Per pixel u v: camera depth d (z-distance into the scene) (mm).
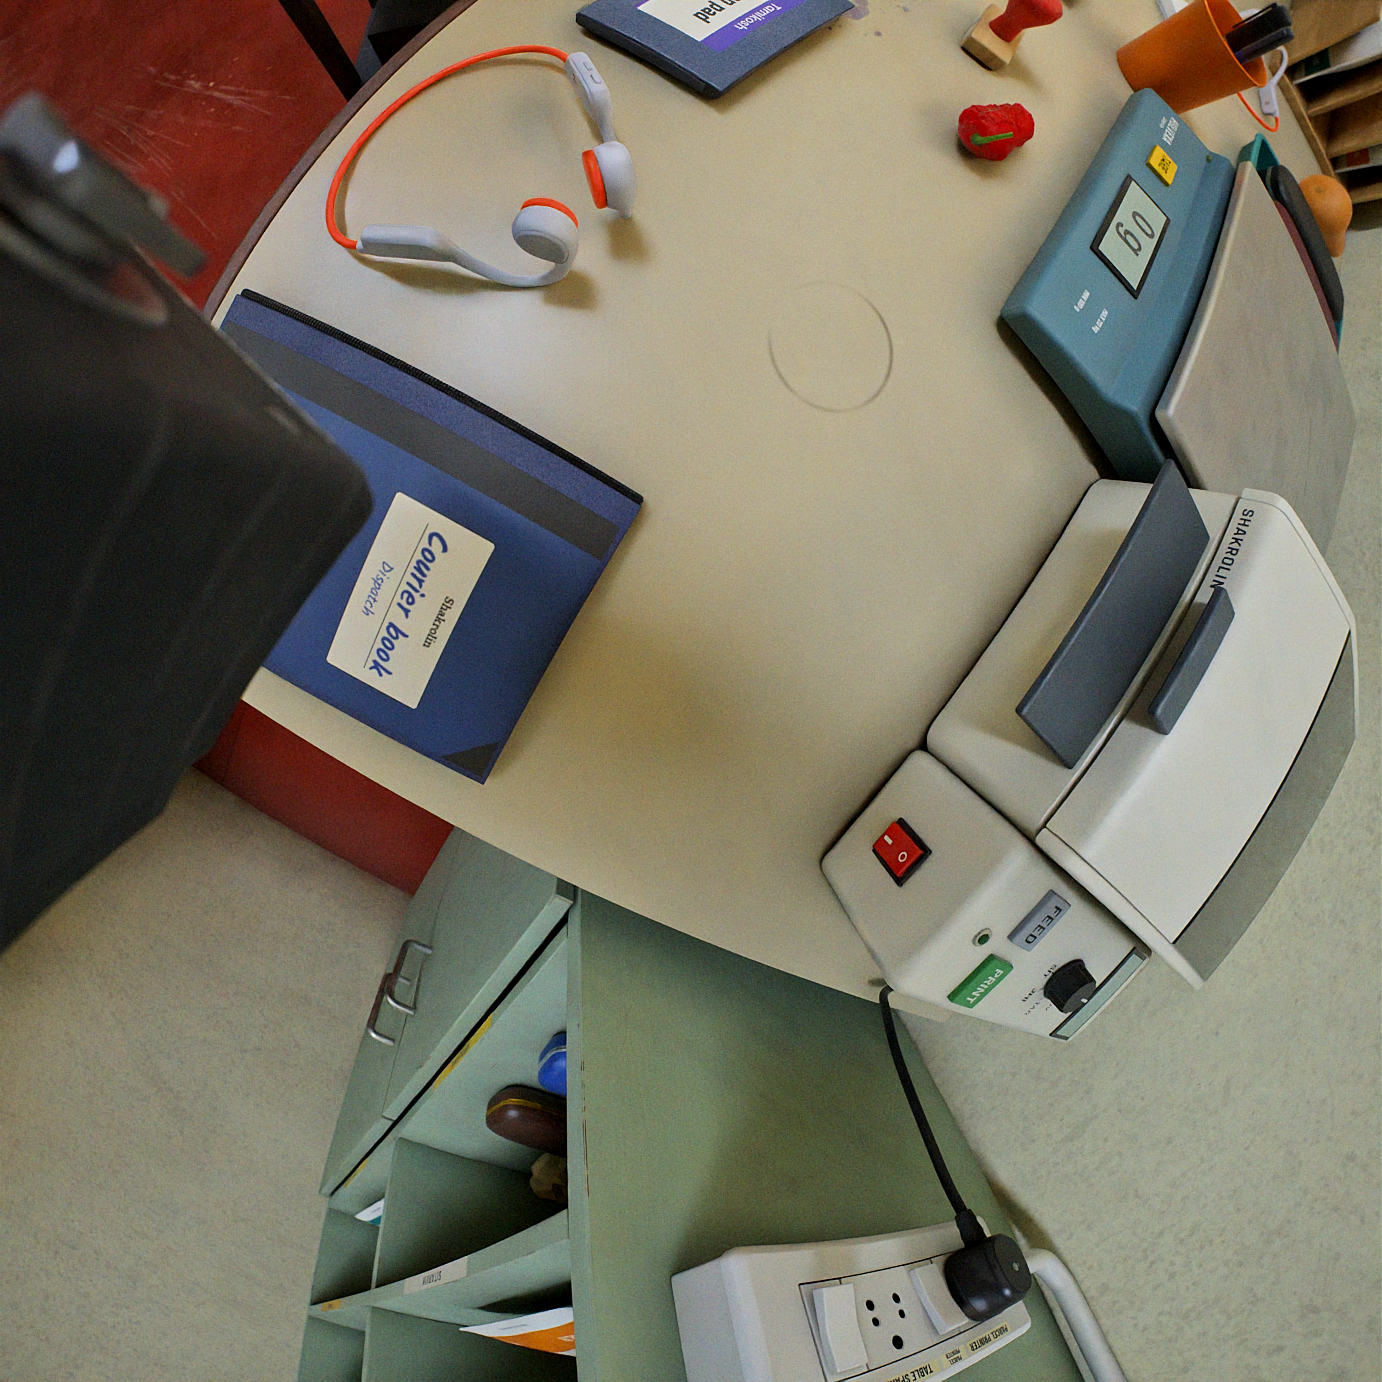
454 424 197
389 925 1130
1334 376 164
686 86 163
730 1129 243
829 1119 285
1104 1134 238
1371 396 184
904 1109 328
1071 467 246
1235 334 156
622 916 365
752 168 182
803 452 232
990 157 169
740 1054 303
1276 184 131
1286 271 137
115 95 392
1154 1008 266
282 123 606
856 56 156
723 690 267
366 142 155
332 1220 485
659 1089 246
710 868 304
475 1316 241
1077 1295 150
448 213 176
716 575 247
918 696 282
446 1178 404
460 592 220
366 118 149
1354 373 201
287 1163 551
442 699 235
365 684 228
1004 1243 147
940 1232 175
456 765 247
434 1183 392
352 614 217
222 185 634
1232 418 173
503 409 211
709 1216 186
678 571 244
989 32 130
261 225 161
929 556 255
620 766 274
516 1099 374
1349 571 220
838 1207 218
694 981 346
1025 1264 134
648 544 239
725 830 295
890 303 210
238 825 1048
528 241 155
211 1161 464
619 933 347
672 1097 245
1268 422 175
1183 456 183
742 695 269
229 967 772
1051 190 186
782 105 169
